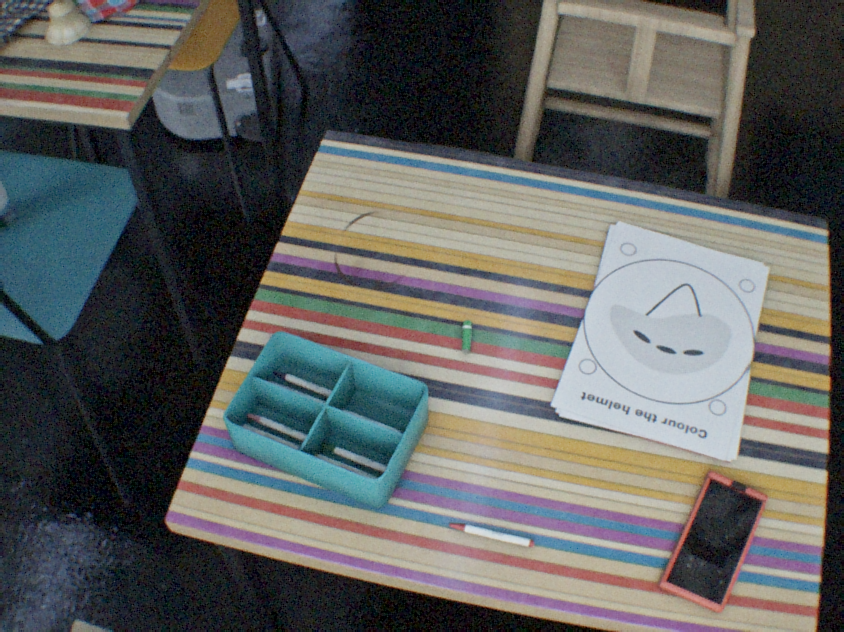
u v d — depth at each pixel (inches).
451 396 45.01
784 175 92.30
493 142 95.28
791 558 39.66
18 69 60.10
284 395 42.79
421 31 105.72
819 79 100.93
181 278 72.71
